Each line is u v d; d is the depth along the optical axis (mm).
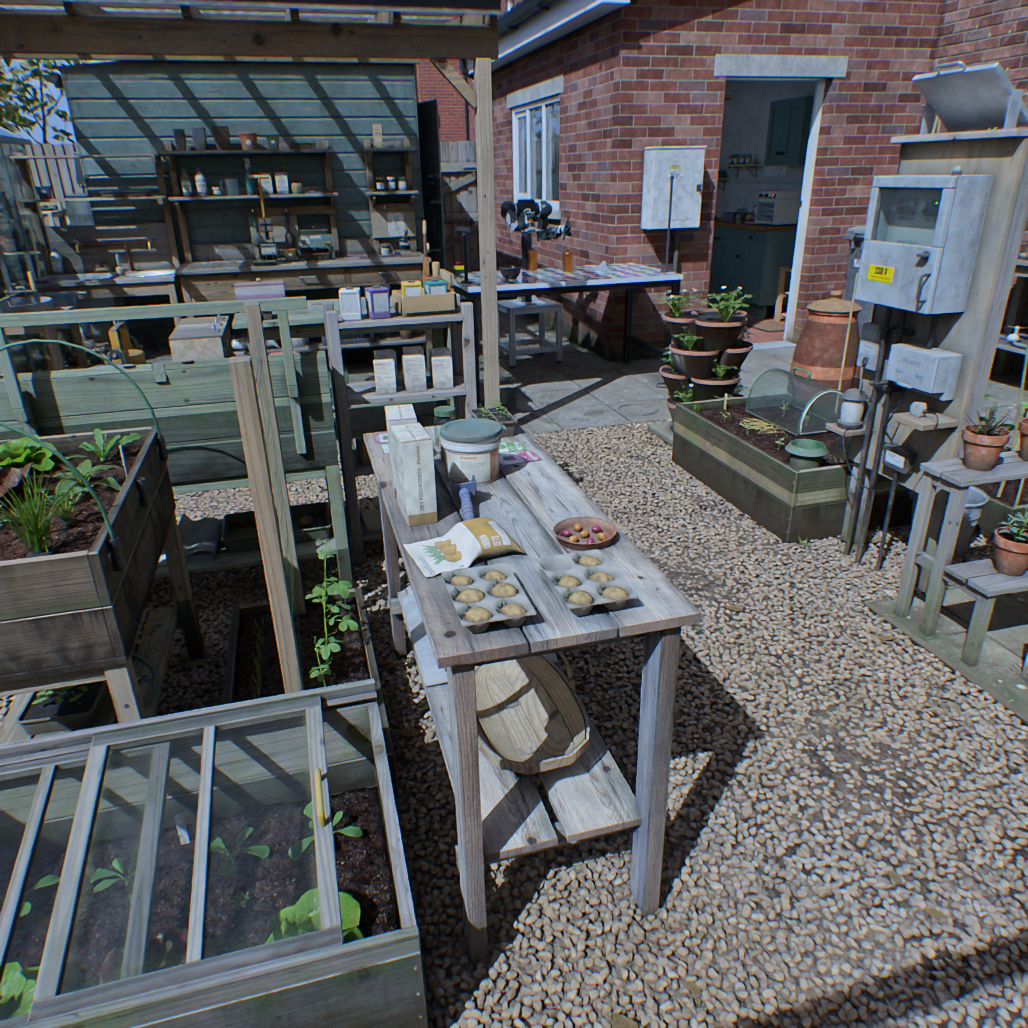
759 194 7581
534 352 6133
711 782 1973
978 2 5576
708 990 1478
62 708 1934
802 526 3171
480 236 4119
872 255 2596
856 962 1517
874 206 2559
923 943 1543
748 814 1862
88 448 2004
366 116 5790
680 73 5551
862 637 2554
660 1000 1457
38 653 1532
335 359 2752
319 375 2469
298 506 3016
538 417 4885
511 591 1317
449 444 1833
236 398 1481
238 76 5471
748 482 3408
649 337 6289
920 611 2683
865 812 1862
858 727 2145
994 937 1566
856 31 5771
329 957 1196
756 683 2327
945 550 2416
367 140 5768
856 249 6106
